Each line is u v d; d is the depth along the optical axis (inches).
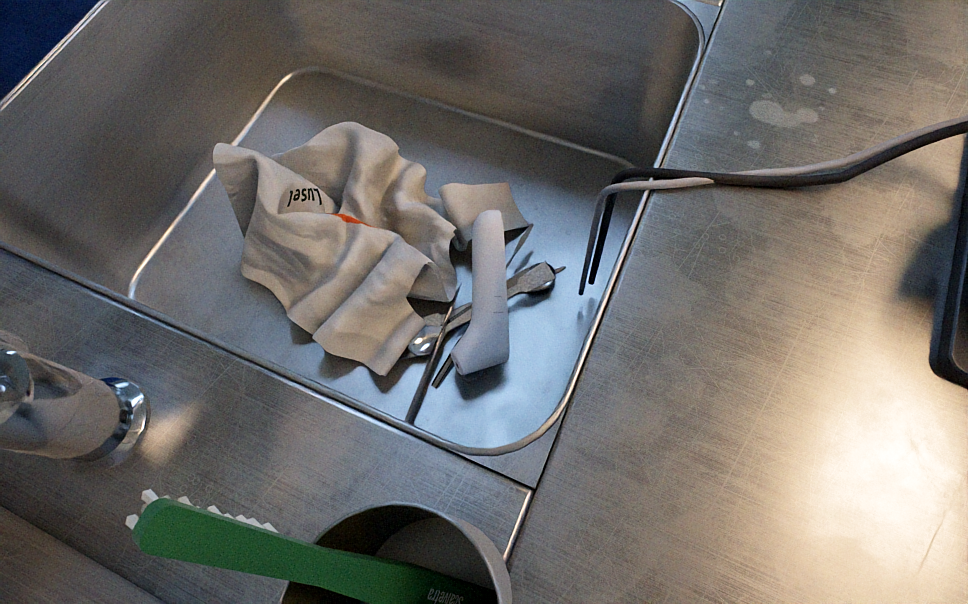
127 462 11.74
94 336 12.98
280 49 25.28
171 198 22.90
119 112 19.52
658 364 11.96
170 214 23.14
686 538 10.55
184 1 20.34
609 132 22.40
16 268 13.88
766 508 10.68
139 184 21.27
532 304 21.05
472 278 19.56
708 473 11.00
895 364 11.67
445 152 24.21
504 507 10.96
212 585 10.68
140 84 19.88
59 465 11.67
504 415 19.39
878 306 12.21
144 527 5.48
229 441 11.80
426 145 24.42
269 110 25.77
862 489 10.73
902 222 13.02
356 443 11.63
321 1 22.71
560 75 20.85
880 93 14.59
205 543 5.90
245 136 25.21
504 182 23.39
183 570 10.81
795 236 13.03
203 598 10.59
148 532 5.47
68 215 19.11
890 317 12.10
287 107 25.78
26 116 16.82
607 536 10.64
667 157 14.16
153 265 22.69
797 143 14.09
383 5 21.48
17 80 16.59
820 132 14.19
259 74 25.02
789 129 14.28
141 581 10.78
